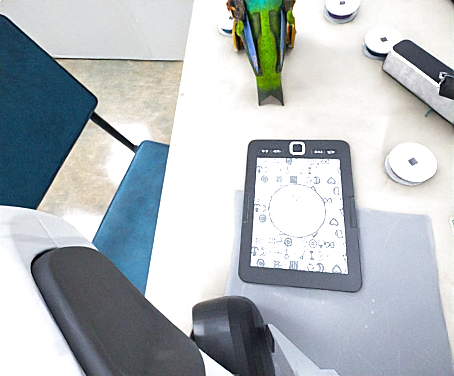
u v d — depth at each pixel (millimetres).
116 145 1261
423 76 289
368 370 226
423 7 366
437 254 253
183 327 261
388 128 308
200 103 359
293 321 248
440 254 253
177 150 337
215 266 278
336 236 261
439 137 295
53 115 460
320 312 247
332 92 336
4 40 378
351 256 251
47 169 469
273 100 344
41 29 1356
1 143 399
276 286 260
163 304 272
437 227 262
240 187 307
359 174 292
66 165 1259
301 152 302
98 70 1465
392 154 281
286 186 289
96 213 1144
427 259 250
